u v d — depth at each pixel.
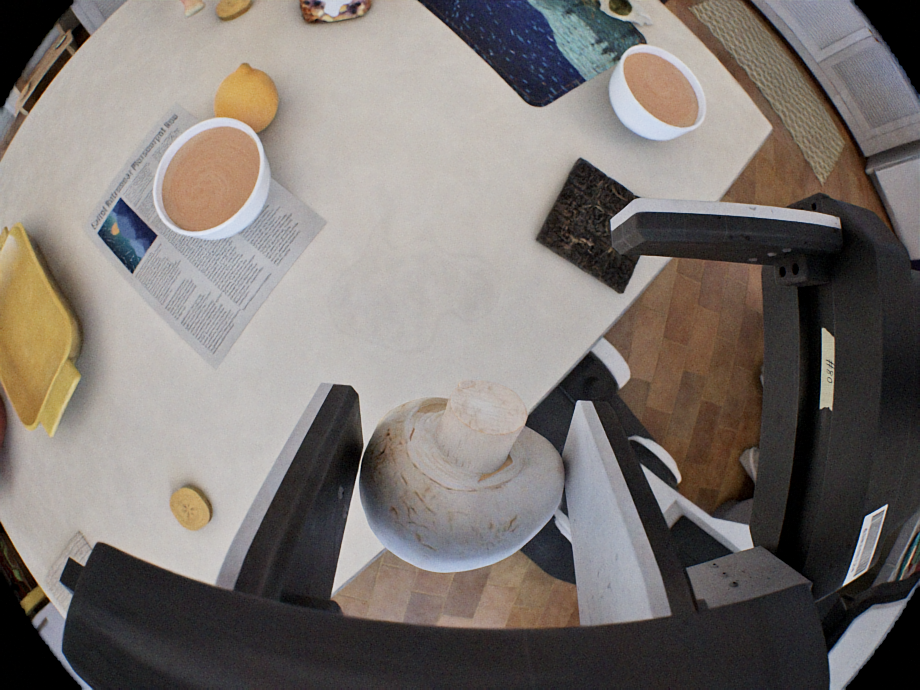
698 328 1.288
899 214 1.372
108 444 0.336
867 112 1.226
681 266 1.280
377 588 1.138
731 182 0.438
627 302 0.413
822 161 1.420
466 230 0.390
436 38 0.386
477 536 0.081
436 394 0.386
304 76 0.367
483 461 0.090
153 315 0.346
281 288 0.366
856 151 1.498
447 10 0.387
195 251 0.353
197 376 0.354
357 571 0.374
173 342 0.350
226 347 0.358
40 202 0.315
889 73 0.810
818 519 0.086
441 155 0.387
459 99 0.390
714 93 0.437
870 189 1.508
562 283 0.403
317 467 0.072
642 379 1.257
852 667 0.136
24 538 0.298
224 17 0.343
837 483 0.081
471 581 1.178
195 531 0.350
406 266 0.382
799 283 0.095
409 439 0.093
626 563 0.059
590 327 0.407
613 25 0.416
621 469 0.075
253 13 0.356
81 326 0.324
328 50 0.370
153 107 0.341
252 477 0.361
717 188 0.433
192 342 0.352
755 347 1.328
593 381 0.976
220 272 0.357
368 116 0.377
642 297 1.257
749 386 1.325
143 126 0.340
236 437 0.359
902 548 0.465
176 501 0.339
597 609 0.067
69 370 0.291
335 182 0.373
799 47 1.343
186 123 0.348
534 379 0.399
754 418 1.329
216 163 0.304
